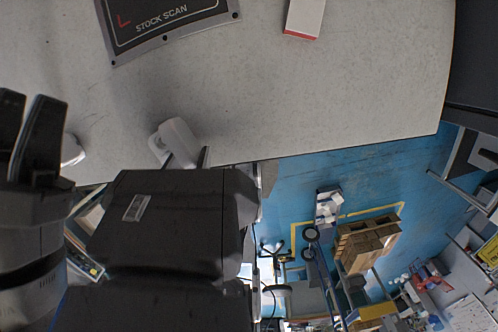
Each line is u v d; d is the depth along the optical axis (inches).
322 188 51.99
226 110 7.19
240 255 2.70
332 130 7.42
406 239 70.25
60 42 5.24
